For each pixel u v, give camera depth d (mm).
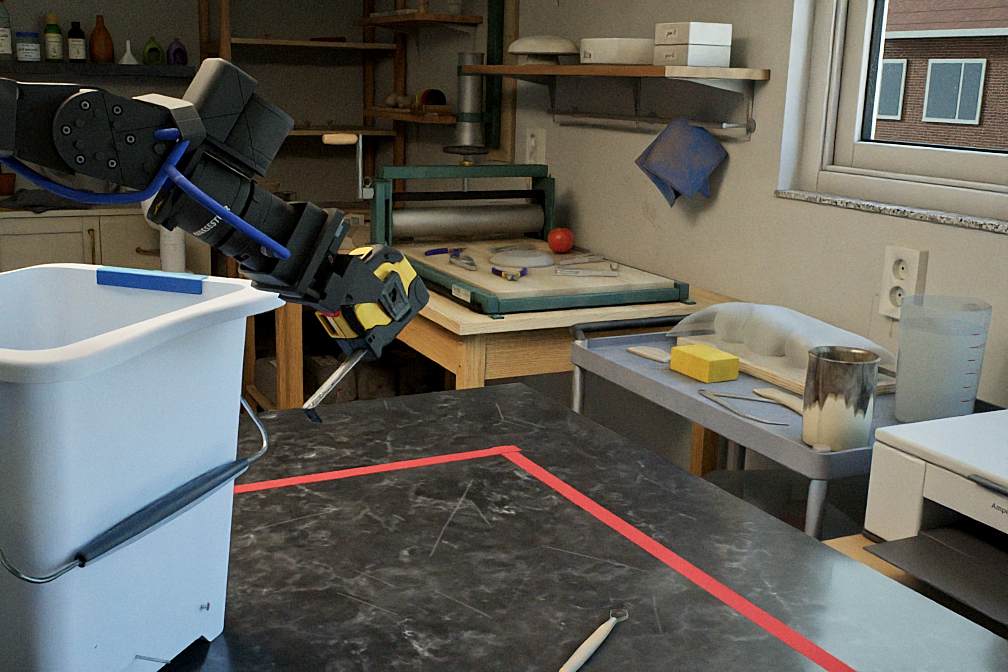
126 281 1053
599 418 3104
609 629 1079
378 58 4498
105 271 1059
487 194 2887
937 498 1370
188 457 949
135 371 853
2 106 722
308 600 1138
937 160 2063
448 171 2819
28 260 3780
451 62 3840
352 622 1095
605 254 3007
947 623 1126
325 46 4045
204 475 969
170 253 3492
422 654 1038
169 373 898
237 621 1091
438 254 2696
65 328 1088
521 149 3410
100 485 837
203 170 785
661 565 1243
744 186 2448
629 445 1649
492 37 3430
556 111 3017
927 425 1474
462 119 3433
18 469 783
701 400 1760
